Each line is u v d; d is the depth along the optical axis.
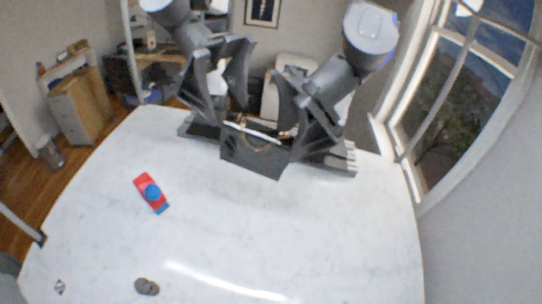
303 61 1.864
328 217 0.573
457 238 0.417
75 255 0.372
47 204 1.207
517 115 0.205
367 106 1.605
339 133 0.601
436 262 0.479
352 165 0.682
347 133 2.062
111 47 2.416
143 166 0.633
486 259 0.251
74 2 1.285
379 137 1.253
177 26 0.239
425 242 0.588
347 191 0.647
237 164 0.358
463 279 0.312
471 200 0.399
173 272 0.418
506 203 0.235
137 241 0.455
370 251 0.496
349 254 0.490
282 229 0.536
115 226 0.469
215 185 0.616
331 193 0.636
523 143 0.185
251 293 0.408
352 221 0.567
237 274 0.438
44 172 1.434
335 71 0.222
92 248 0.405
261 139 0.296
